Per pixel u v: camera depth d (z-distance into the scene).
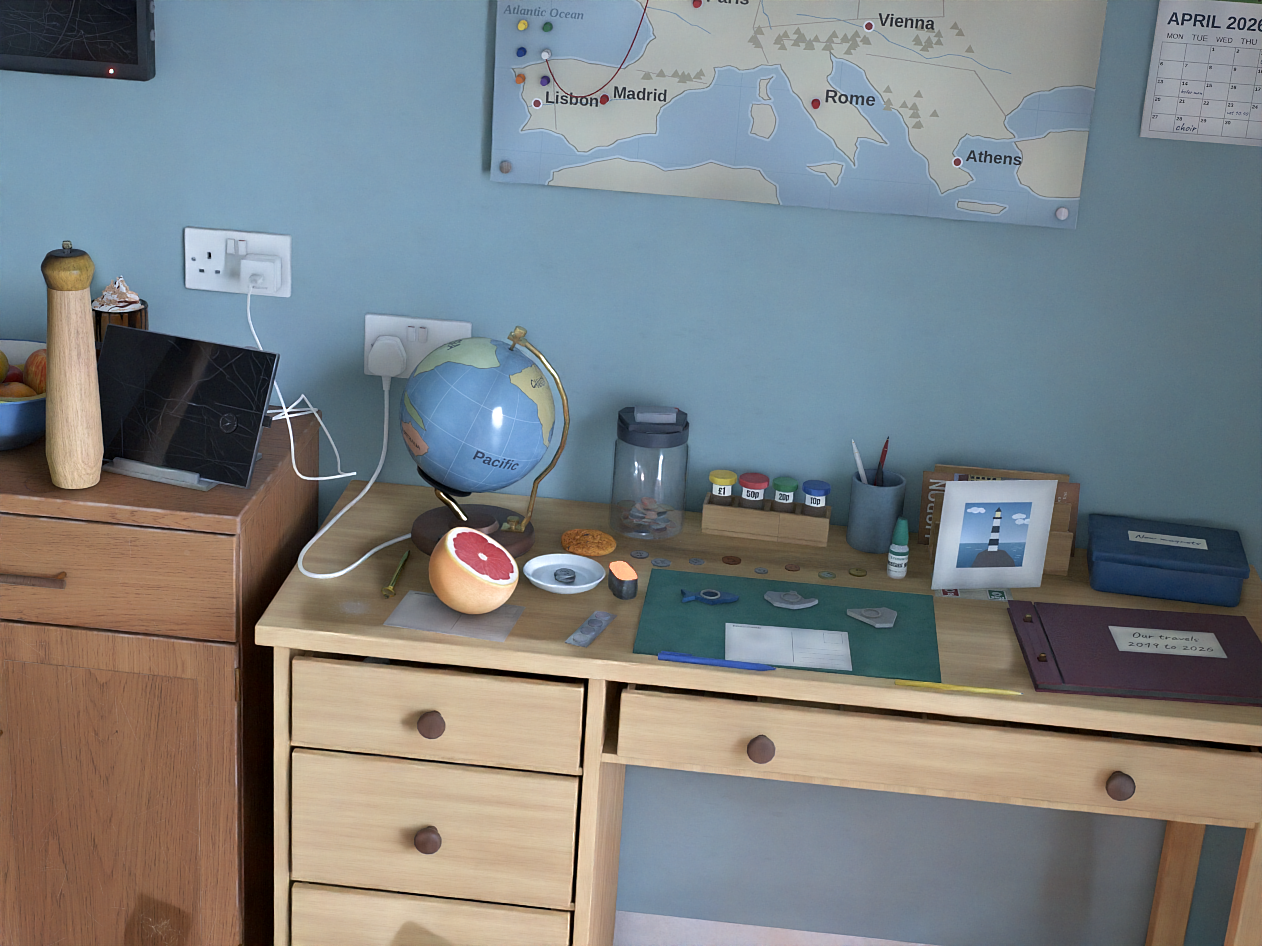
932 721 2.343
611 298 2.694
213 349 2.503
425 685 2.383
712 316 2.689
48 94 2.676
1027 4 2.485
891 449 2.728
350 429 2.798
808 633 2.423
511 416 2.489
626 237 2.663
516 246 2.683
